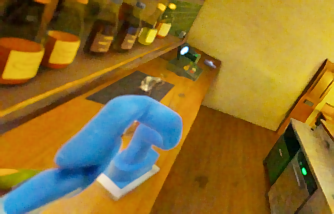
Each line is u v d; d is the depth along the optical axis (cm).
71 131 72.7
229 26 248.9
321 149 205.8
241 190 190.5
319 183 145.9
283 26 273.1
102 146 42.5
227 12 241.4
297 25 279.6
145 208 65.6
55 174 38.6
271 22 265.1
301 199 156.7
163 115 53.7
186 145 198.3
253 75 288.6
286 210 165.4
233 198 177.2
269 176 220.1
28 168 56.9
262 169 237.1
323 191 139.1
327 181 154.3
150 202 68.0
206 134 231.4
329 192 142.5
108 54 72.0
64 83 50.1
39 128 67.4
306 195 154.2
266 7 254.7
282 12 264.5
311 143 203.7
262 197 198.8
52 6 54.5
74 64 57.8
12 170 51.2
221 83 276.9
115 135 44.3
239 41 261.1
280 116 338.2
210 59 245.1
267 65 289.6
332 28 301.0
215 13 237.3
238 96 294.6
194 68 180.4
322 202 139.4
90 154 40.9
